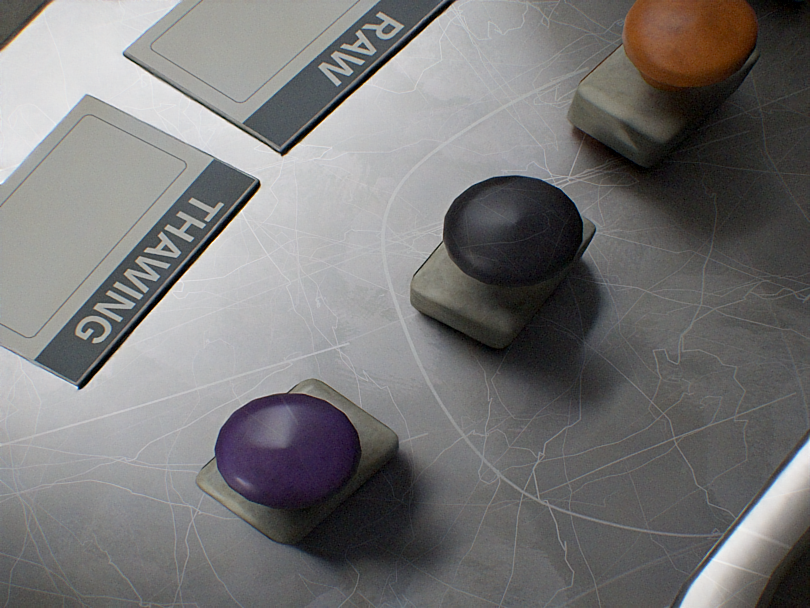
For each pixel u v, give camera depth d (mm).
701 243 426
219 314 421
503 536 404
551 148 434
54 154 430
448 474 408
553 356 417
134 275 420
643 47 368
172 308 421
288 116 433
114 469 409
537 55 442
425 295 387
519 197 355
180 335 419
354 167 432
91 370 414
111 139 431
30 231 423
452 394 414
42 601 399
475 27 444
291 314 421
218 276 424
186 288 423
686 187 430
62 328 416
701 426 412
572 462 409
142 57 438
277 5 442
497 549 403
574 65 441
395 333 419
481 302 384
